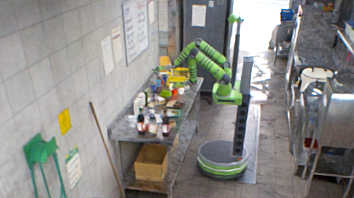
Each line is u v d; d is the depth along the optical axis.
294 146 4.610
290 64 6.533
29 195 2.246
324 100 3.546
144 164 3.763
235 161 4.152
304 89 5.011
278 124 5.550
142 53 4.124
